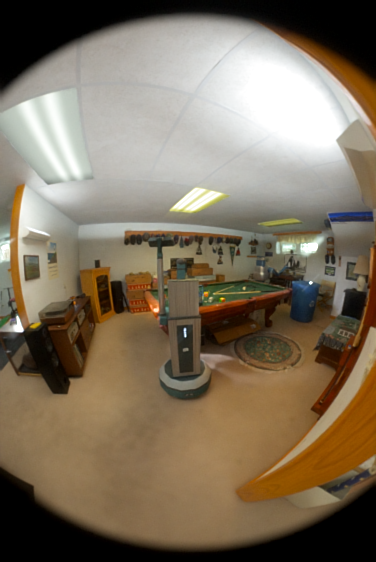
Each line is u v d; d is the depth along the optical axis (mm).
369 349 263
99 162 935
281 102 337
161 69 196
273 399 1143
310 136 530
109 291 3355
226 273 5167
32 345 843
